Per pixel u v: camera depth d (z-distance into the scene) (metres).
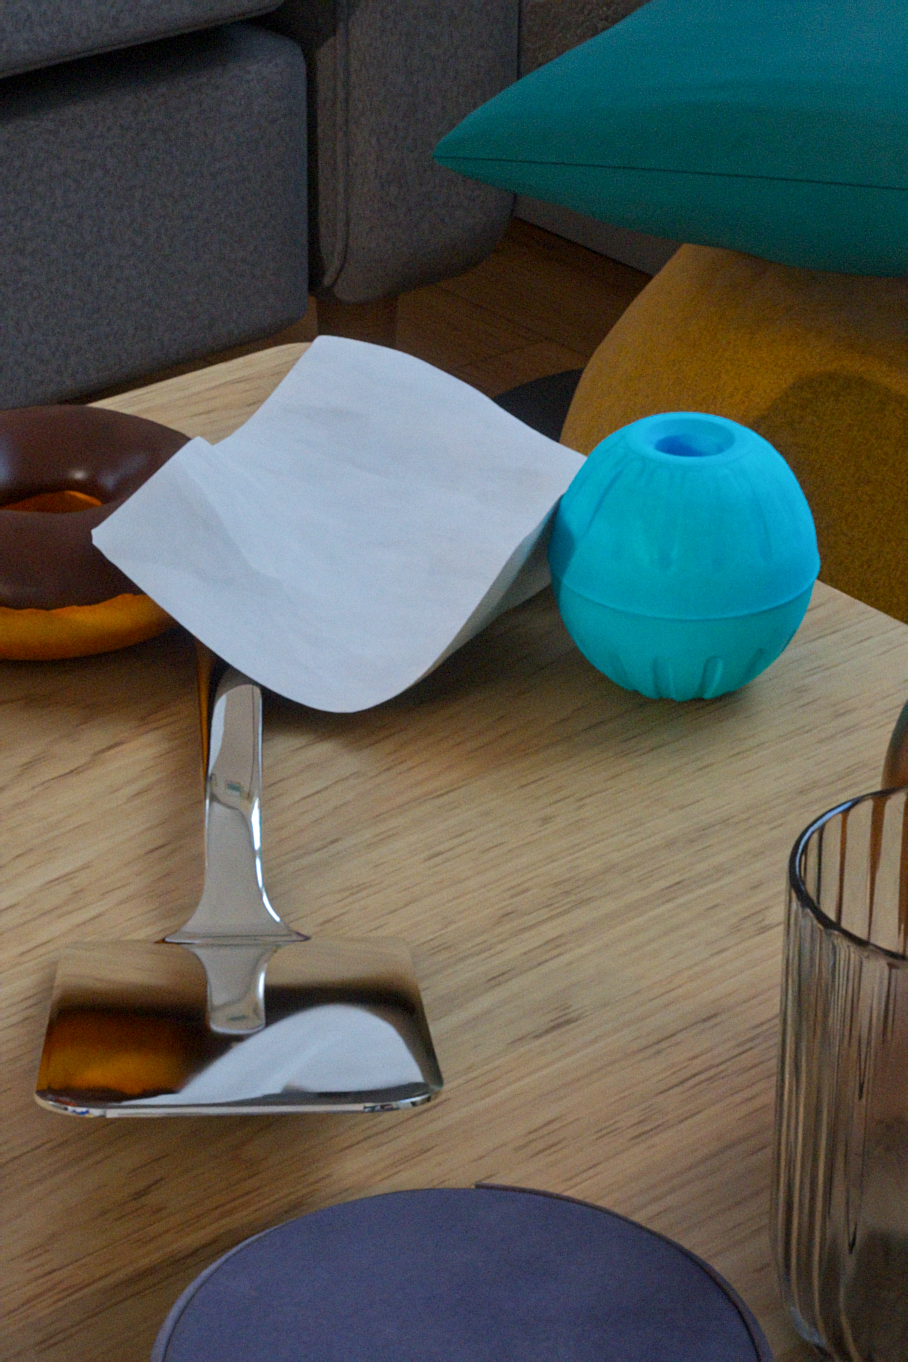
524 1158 0.709
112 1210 0.691
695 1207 0.695
